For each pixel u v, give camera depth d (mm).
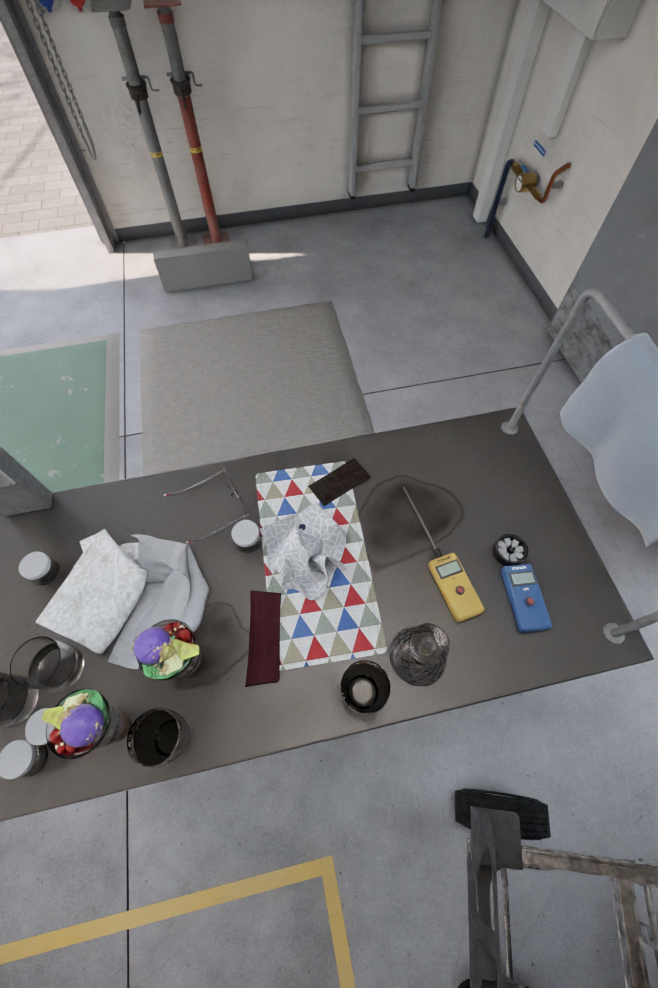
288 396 2186
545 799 1422
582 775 1452
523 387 2221
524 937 1270
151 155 2328
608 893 1313
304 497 1028
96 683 847
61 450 2044
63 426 2108
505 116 2393
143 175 2524
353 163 2629
